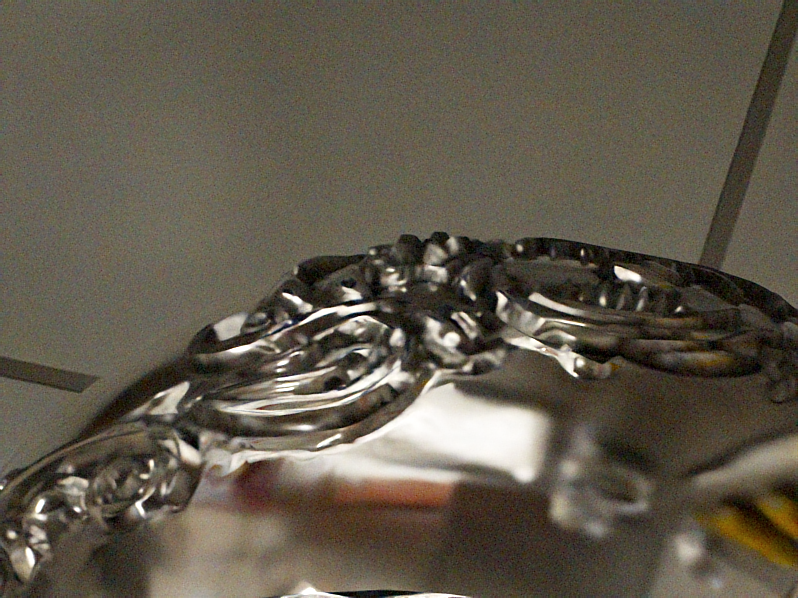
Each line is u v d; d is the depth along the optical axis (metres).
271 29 0.293
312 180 0.278
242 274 0.271
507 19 0.291
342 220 0.275
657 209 0.272
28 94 0.290
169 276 0.272
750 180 0.274
